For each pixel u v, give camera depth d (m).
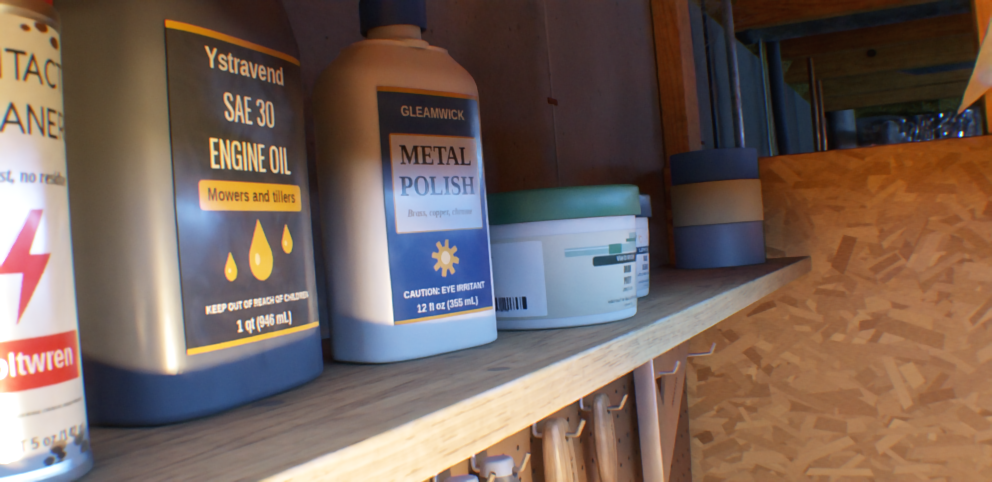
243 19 0.301
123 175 0.256
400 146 0.376
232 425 0.255
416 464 0.244
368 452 0.224
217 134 0.282
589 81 0.931
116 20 0.256
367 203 0.369
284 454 0.213
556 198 0.450
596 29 0.965
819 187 1.056
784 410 1.085
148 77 0.259
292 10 0.500
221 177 0.282
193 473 0.199
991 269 0.963
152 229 0.258
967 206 0.973
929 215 0.994
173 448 0.227
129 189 0.256
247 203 0.295
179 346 0.262
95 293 0.259
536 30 0.815
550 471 0.660
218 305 0.276
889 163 1.014
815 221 1.059
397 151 0.375
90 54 0.258
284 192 0.319
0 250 0.181
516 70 0.768
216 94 0.282
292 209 0.324
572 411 0.763
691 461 1.146
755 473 1.105
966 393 0.980
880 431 1.029
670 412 0.939
